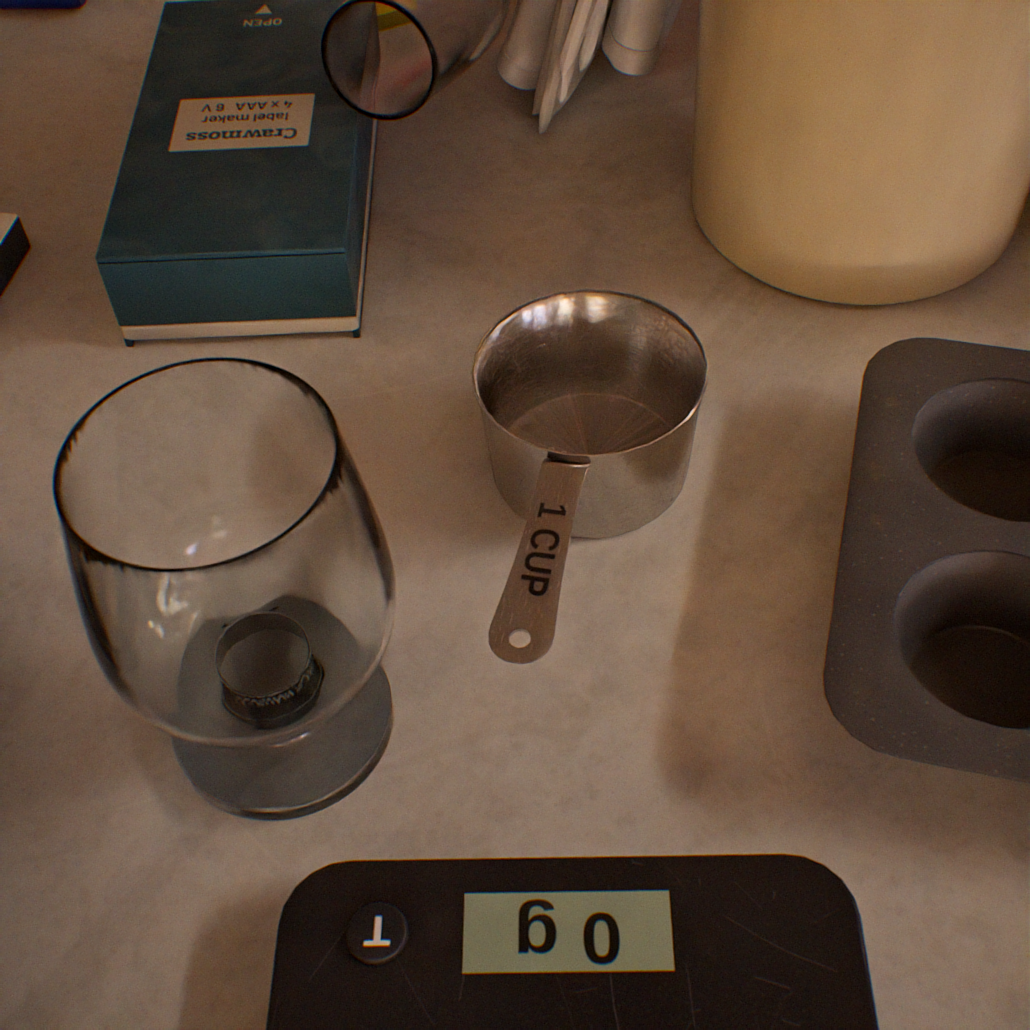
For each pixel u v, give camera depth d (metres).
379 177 0.657
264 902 0.428
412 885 0.411
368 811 0.447
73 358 0.587
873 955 0.409
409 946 0.399
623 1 0.617
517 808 0.445
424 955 0.397
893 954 0.409
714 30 0.537
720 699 0.467
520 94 0.694
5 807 0.453
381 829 0.442
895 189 0.533
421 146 0.670
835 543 0.507
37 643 0.494
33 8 0.760
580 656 0.481
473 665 0.480
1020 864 0.425
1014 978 0.403
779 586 0.496
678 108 0.681
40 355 0.589
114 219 0.567
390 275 0.612
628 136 0.668
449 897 0.408
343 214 0.562
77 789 0.456
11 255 0.617
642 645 0.482
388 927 0.400
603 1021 0.383
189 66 0.635
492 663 0.480
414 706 0.471
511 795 0.448
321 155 0.588
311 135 0.597
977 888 0.421
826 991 0.385
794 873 0.408
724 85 0.545
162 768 0.460
